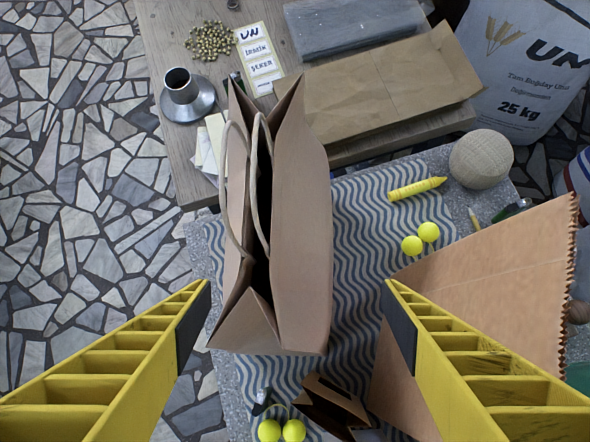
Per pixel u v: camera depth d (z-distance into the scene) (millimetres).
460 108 664
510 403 96
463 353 108
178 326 126
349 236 616
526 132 1393
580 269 984
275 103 700
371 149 666
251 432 542
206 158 638
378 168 649
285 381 559
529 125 1357
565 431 84
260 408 500
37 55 1829
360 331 569
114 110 1707
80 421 84
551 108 1268
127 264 1493
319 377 513
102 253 1513
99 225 1550
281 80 681
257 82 714
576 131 1533
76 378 95
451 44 665
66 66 1798
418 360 124
